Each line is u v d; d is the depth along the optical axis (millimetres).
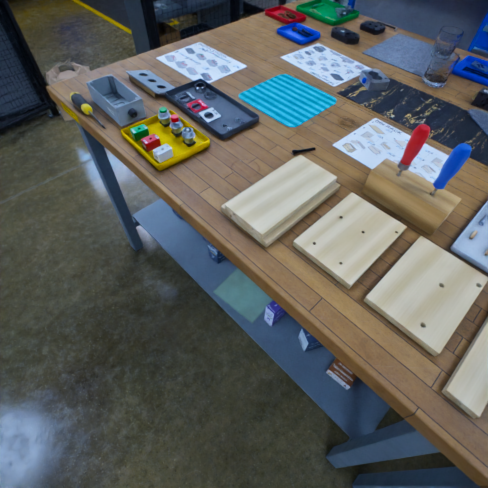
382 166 763
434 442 514
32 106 2401
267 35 1368
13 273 1680
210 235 729
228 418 1302
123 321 1537
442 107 1055
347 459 1036
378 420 1120
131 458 1214
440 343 564
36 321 1527
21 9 3836
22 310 1558
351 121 997
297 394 1362
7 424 1271
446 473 679
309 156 890
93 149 1245
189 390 1361
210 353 1456
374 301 610
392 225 725
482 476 469
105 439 1248
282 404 1337
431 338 569
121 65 1178
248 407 1328
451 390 518
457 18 2527
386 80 1096
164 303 1598
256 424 1291
